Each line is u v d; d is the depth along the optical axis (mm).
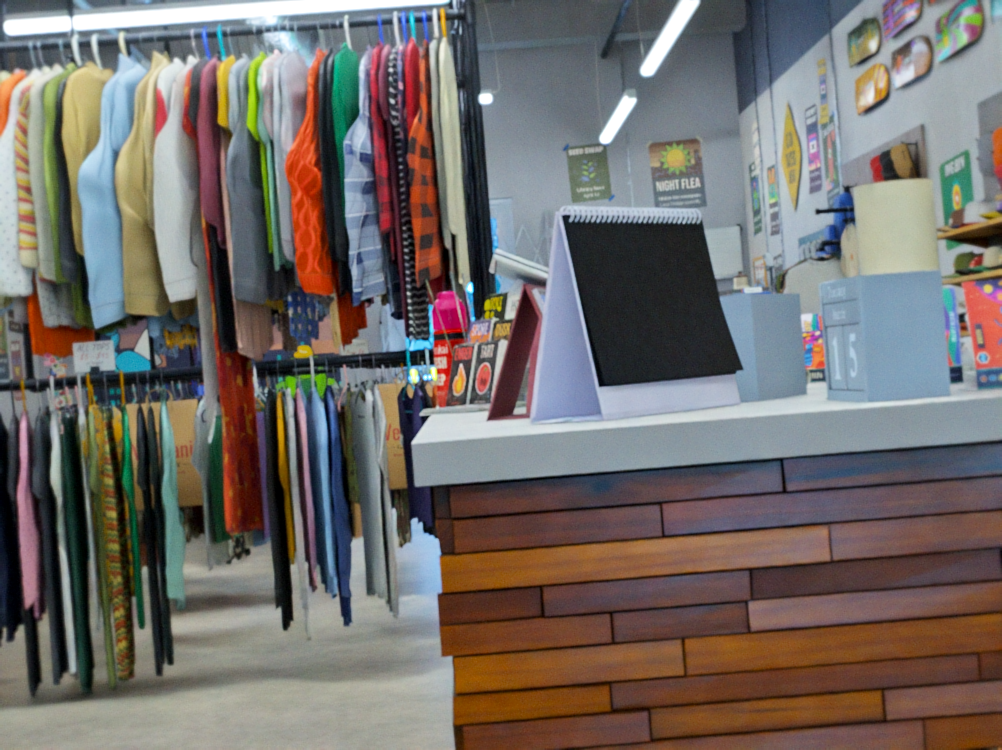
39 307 6046
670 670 1607
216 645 7030
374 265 5936
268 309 6287
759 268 16019
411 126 5928
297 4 9204
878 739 1606
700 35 16549
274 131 5881
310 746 4942
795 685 1611
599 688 1600
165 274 5859
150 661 6749
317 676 6101
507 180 16513
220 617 7880
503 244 16661
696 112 16550
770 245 15434
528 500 1603
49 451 6231
